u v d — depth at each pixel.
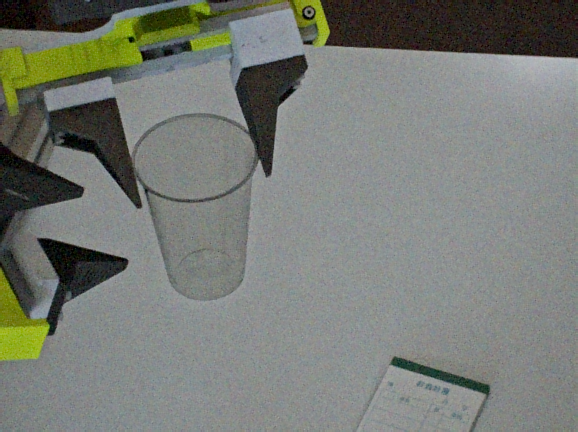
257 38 0.804
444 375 1.116
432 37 2.572
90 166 1.340
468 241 1.219
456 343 1.147
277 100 0.803
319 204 1.270
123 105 1.392
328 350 1.158
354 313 1.181
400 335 1.160
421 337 1.156
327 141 1.323
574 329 1.142
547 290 1.173
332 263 1.221
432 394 1.106
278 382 1.143
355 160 1.302
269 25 0.807
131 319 1.206
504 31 2.559
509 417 1.094
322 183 1.287
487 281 1.187
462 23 2.588
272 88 0.802
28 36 1.484
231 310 1.200
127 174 0.785
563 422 1.085
